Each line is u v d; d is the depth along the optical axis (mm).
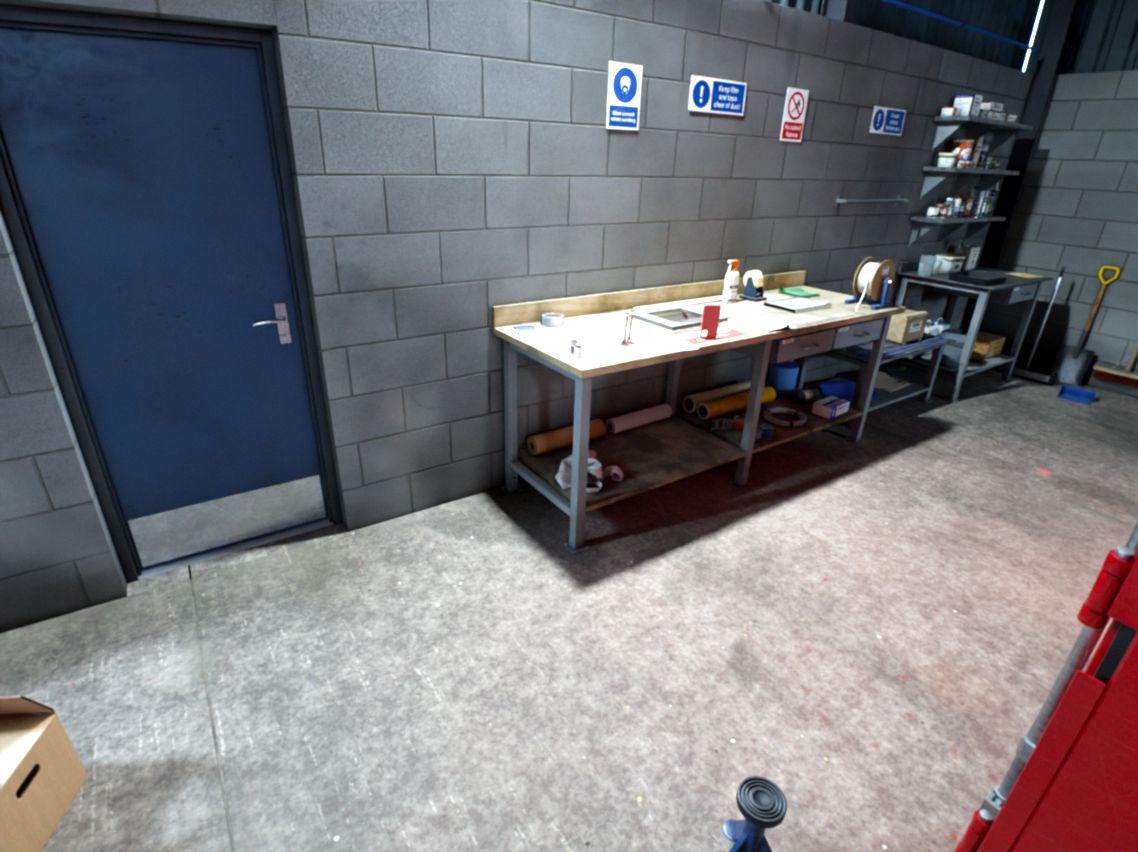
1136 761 854
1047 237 5082
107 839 1514
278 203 2302
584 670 2089
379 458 2777
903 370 5305
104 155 1960
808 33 3292
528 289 2893
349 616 2306
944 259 4678
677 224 3267
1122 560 831
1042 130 4945
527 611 2358
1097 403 4662
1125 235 4647
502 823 1593
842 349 4081
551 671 2082
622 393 3502
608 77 2717
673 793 1681
